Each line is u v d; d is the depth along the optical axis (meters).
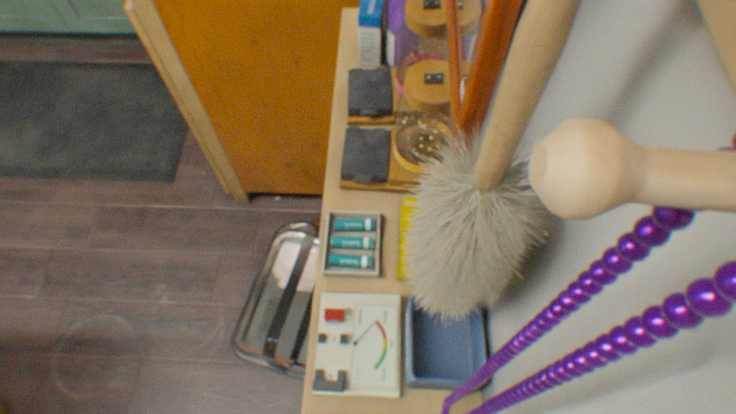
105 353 1.415
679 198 0.070
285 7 0.921
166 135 1.790
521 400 0.204
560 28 0.163
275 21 0.952
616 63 0.234
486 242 0.257
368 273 0.561
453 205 0.277
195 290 1.502
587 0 0.271
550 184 0.069
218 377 1.375
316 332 0.545
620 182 0.066
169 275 1.528
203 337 1.431
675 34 0.187
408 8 0.556
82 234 1.605
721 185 0.069
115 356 1.412
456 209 0.273
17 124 1.831
